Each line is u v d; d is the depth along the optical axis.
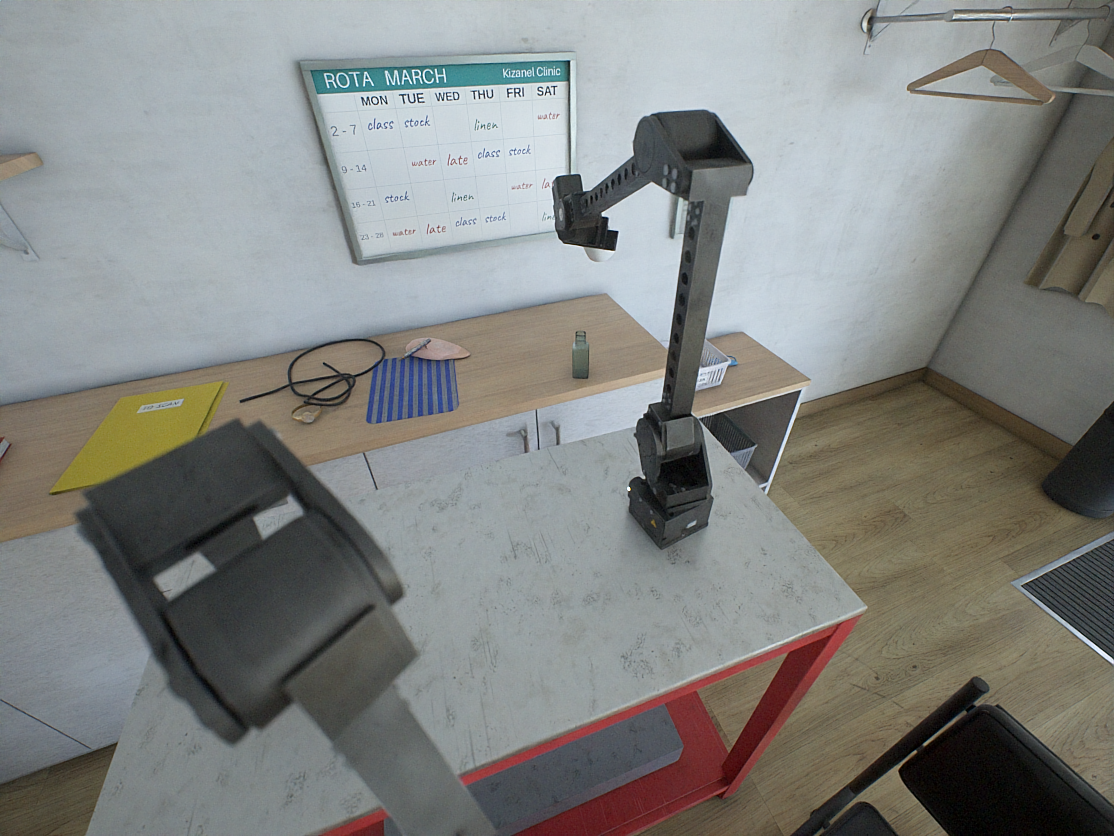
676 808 1.089
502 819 0.995
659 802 1.089
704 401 1.531
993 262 2.195
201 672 0.182
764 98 1.386
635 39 1.178
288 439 1.006
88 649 1.062
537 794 1.027
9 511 0.864
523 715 0.551
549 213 1.344
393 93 1.060
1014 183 1.992
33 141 0.910
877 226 1.849
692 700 1.256
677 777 1.125
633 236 1.491
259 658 0.181
